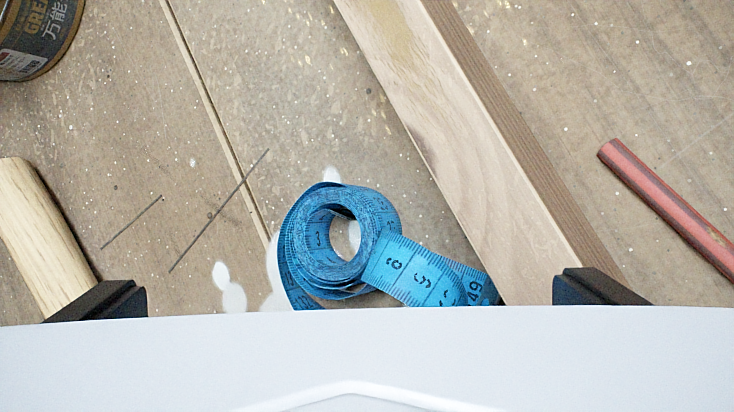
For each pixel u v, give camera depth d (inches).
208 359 1.99
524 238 6.81
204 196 11.06
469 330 2.19
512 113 8.18
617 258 8.09
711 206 7.67
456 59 7.26
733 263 7.33
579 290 4.59
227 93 10.87
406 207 9.36
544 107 8.53
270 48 10.50
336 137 9.91
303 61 10.22
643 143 8.00
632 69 8.08
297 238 9.33
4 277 13.21
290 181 10.27
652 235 7.93
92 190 12.23
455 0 9.11
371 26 7.68
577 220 7.66
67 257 11.59
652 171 7.81
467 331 2.18
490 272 6.97
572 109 8.37
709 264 7.67
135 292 4.81
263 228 10.60
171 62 11.45
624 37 8.13
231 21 10.87
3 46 11.71
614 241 8.11
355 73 9.79
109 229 12.01
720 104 7.66
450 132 7.21
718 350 2.05
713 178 7.67
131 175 11.81
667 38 7.92
